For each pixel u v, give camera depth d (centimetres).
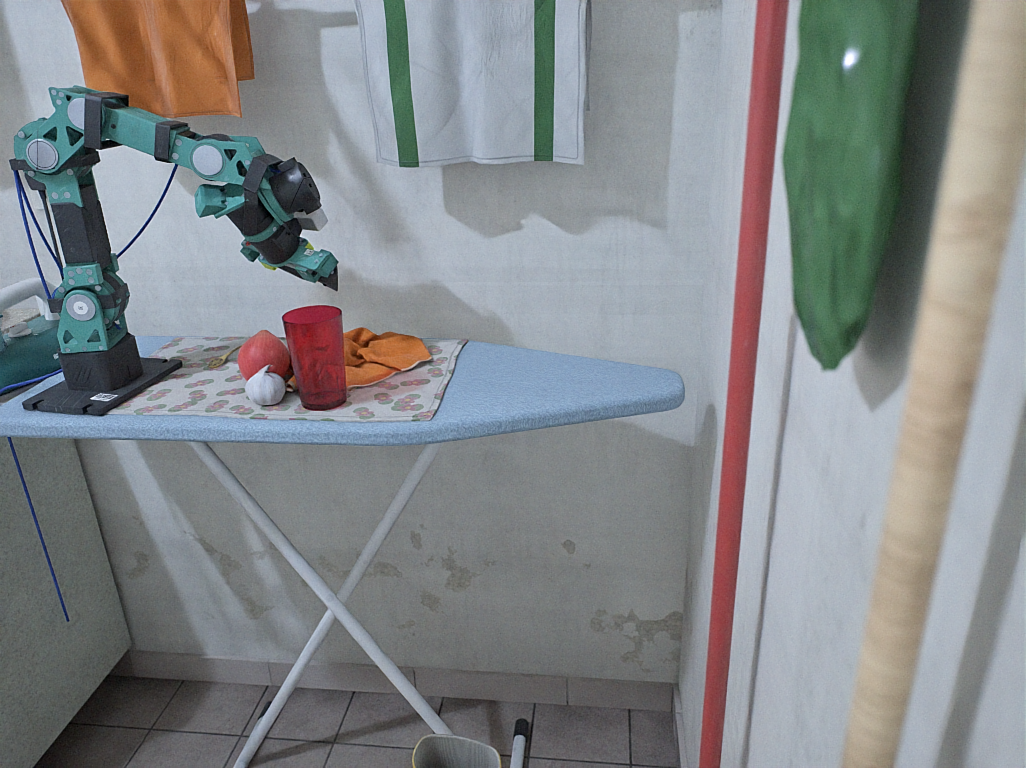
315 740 157.8
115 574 166.2
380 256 131.2
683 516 144.0
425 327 135.3
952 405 27.1
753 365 65.2
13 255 139.4
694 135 117.8
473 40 106.2
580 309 130.7
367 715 163.3
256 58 121.0
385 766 151.4
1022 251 29.7
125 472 155.3
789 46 68.6
